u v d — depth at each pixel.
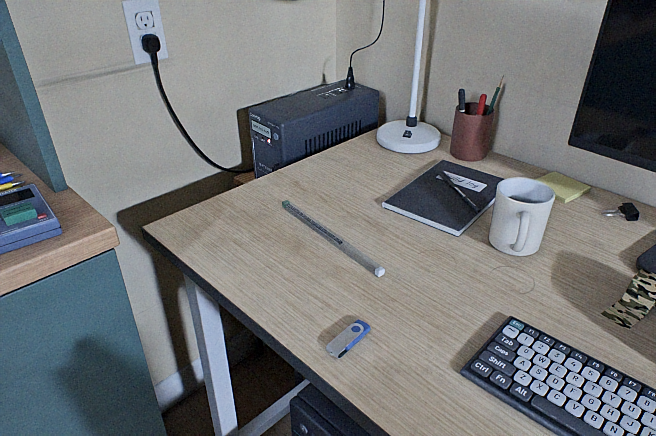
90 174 1.029
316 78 1.353
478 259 0.787
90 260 0.649
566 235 0.839
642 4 0.686
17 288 0.596
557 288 0.731
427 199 0.910
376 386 0.590
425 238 0.833
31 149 0.716
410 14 1.154
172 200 1.188
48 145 0.687
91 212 0.676
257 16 1.155
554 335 0.656
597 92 0.766
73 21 0.902
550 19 0.945
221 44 1.119
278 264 0.777
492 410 0.564
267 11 1.168
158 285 1.257
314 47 1.307
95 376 0.726
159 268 1.239
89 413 0.745
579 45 0.926
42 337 0.646
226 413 1.116
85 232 0.638
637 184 0.946
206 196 1.252
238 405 1.444
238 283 0.741
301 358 0.624
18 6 0.840
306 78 1.329
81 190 1.029
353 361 0.620
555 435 0.539
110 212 1.092
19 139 0.745
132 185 1.102
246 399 1.460
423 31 1.146
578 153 1.001
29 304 0.617
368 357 0.625
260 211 0.902
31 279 0.601
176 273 1.282
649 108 0.724
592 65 0.759
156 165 1.124
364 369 0.610
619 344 0.644
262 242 0.825
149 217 1.163
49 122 0.939
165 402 1.416
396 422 0.551
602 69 0.750
